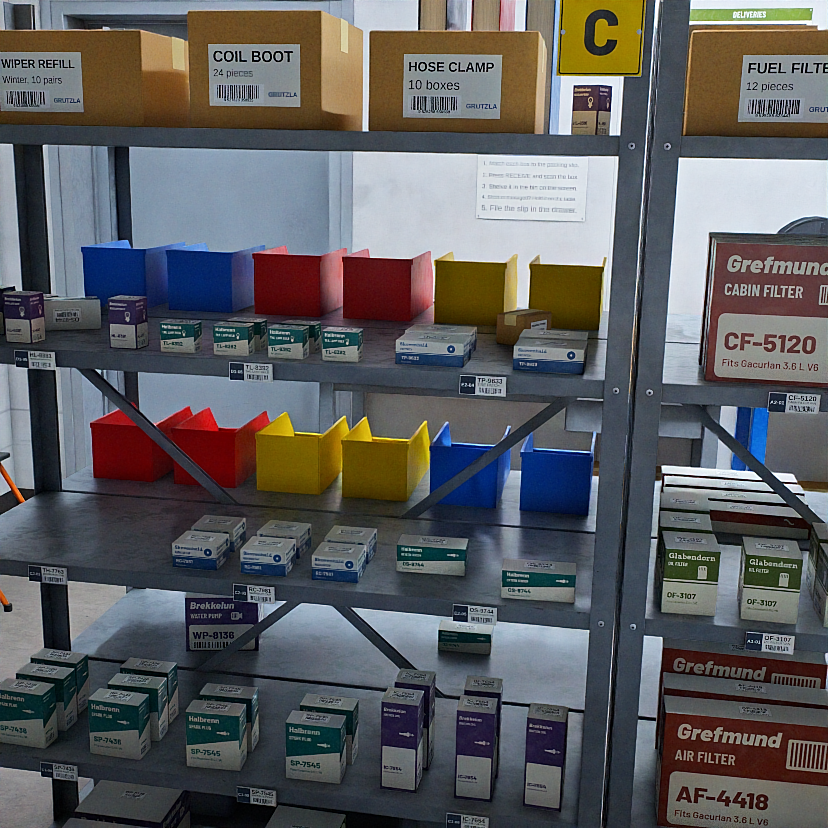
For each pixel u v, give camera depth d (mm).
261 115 1773
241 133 1718
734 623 1760
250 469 2500
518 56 1683
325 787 1971
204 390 4961
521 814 1903
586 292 2173
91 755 2061
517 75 1690
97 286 2363
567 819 1891
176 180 4768
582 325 2188
